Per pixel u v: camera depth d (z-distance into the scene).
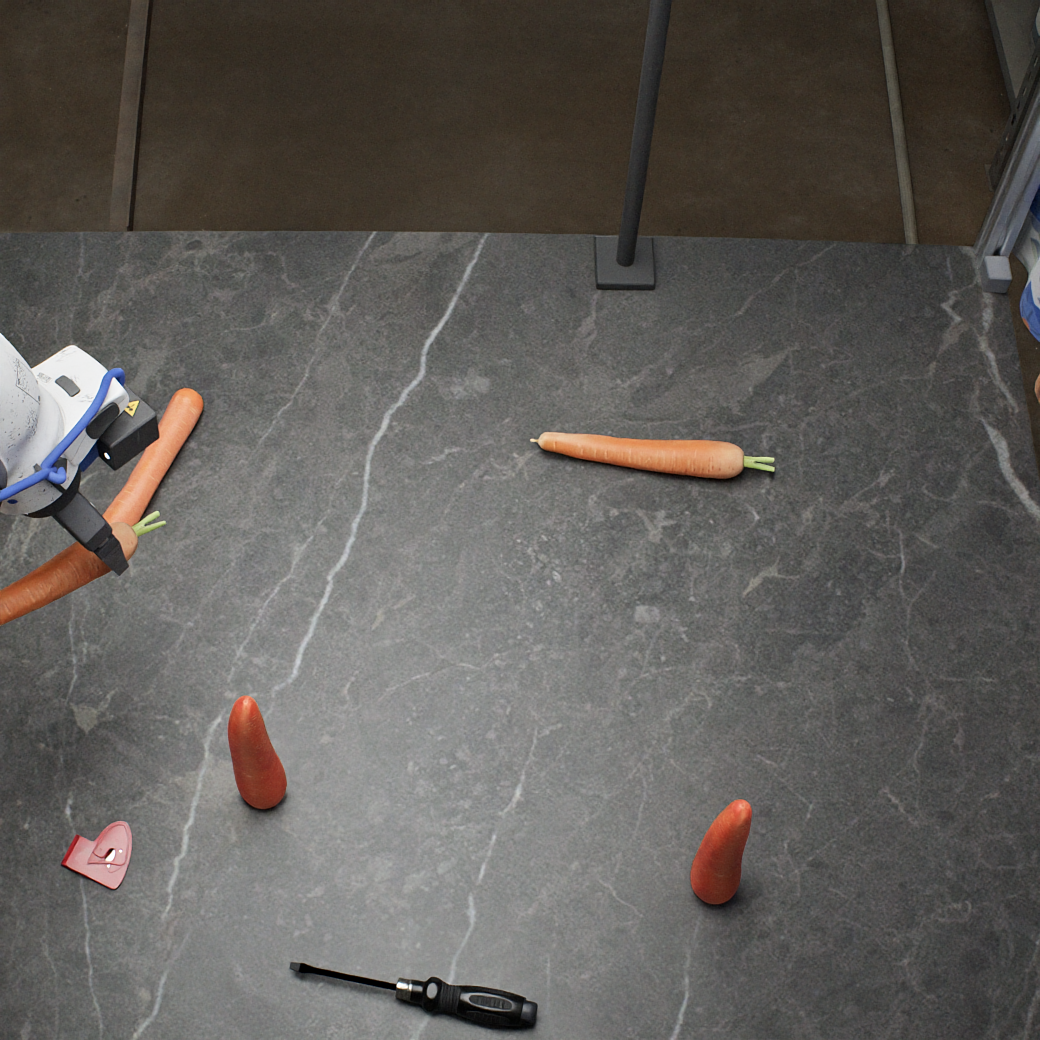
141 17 3.107
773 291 1.849
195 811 1.573
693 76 3.077
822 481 1.746
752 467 1.728
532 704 1.630
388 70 3.063
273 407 1.767
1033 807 1.594
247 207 2.917
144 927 1.521
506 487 1.733
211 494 1.720
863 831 1.581
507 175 2.961
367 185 2.944
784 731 1.624
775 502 1.734
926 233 2.936
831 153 3.008
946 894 1.554
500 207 2.930
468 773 1.598
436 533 1.708
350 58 3.074
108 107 3.012
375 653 1.649
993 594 1.694
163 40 3.086
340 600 1.673
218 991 1.497
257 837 1.564
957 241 2.931
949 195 2.976
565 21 3.128
